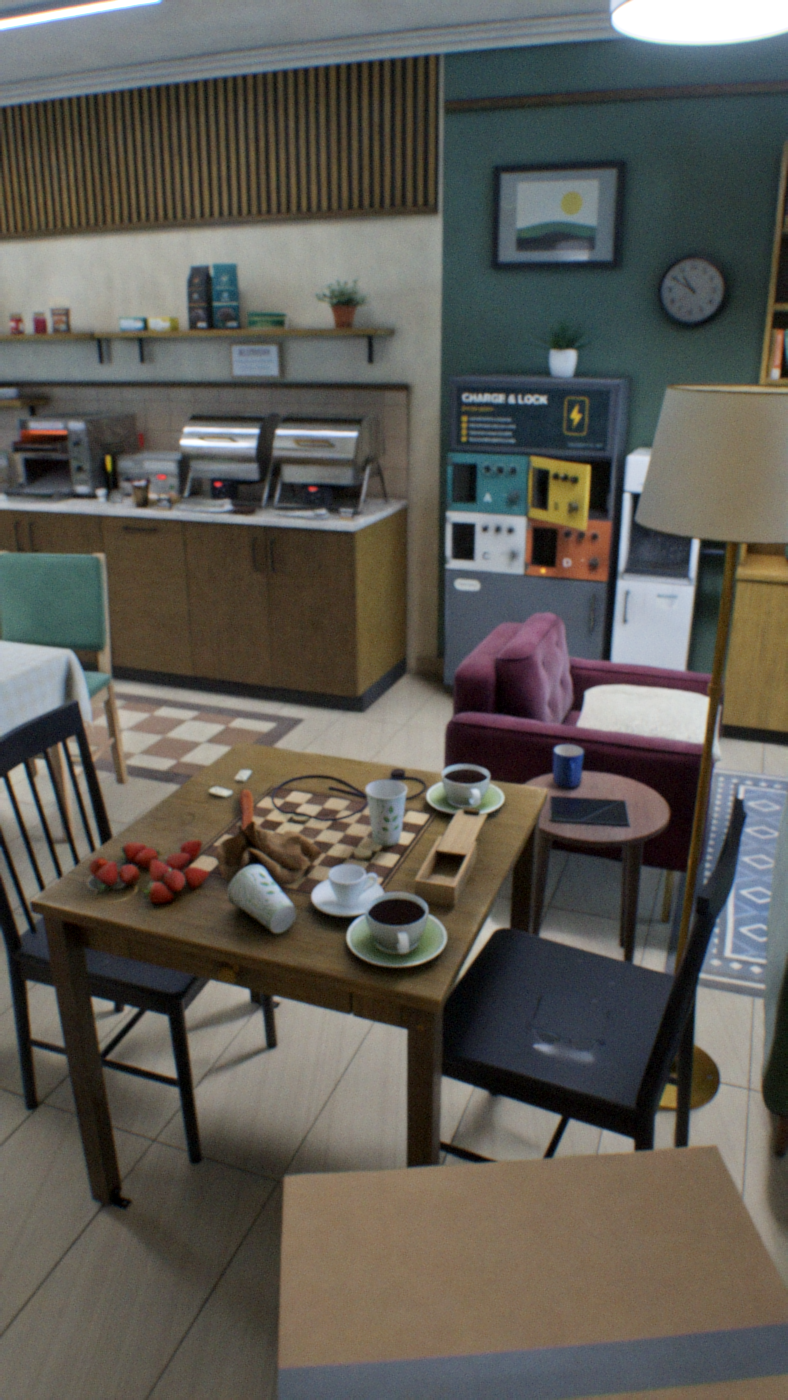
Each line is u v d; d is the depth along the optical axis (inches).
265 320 174.72
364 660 174.92
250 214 177.47
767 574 152.66
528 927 85.07
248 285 182.65
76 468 186.25
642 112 149.95
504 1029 70.23
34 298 199.80
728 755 159.57
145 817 77.48
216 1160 80.86
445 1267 44.97
